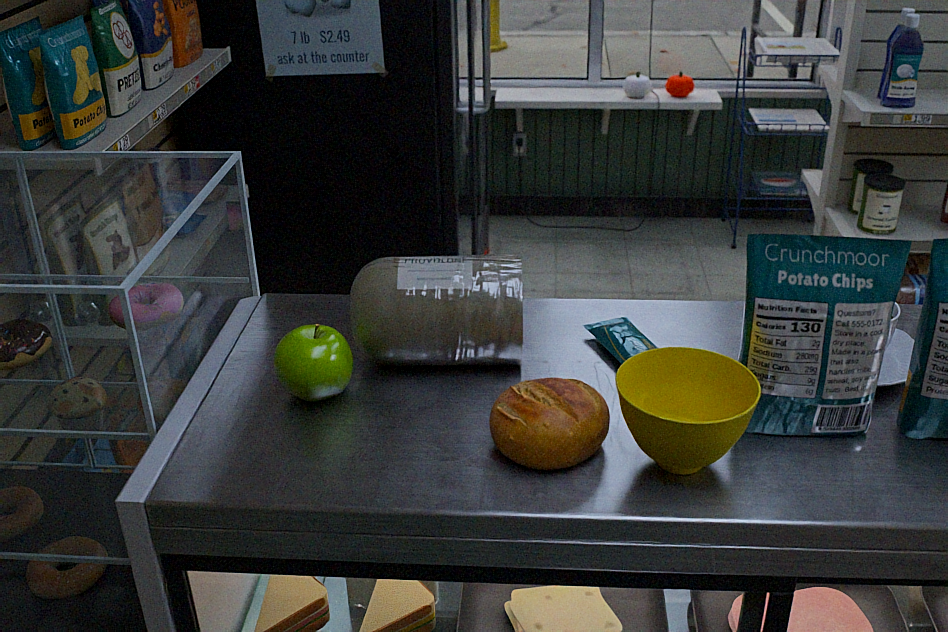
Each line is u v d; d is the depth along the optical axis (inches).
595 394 36.20
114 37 70.17
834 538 32.86
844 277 33.96
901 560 33.11
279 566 35.34
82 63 65.28
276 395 40.16
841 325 34.26
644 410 32.75
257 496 34.47
